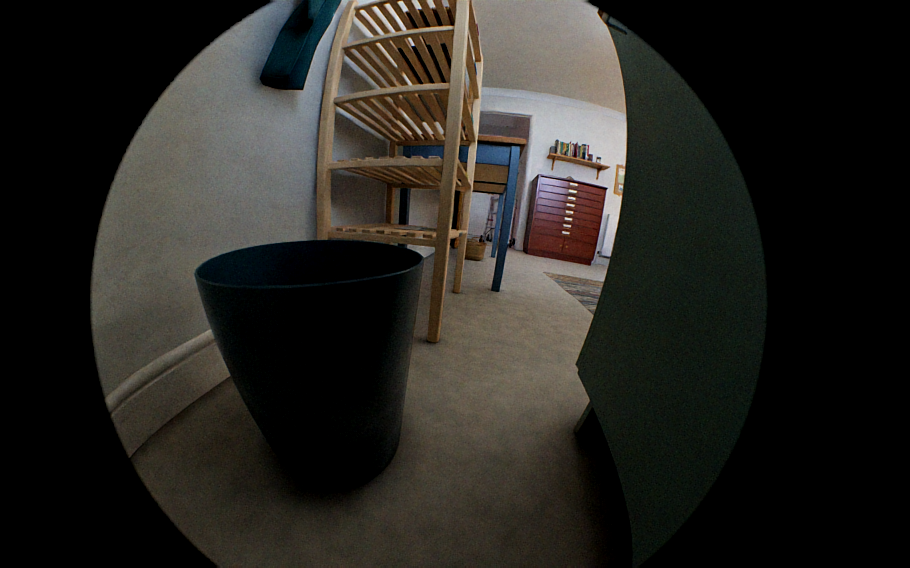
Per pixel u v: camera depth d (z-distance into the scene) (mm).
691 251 149
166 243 256
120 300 171
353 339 172
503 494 267
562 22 901
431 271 1483
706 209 119
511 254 2689
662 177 186
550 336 745
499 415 416
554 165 2748
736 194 67
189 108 193
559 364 588
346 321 162
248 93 304
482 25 1268
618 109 2043
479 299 1045
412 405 430
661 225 199
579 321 889
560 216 2573
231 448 268
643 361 213
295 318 142
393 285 182
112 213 116
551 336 746
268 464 266
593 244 2563
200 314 350
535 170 2845
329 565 155
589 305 1093
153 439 197
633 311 251
